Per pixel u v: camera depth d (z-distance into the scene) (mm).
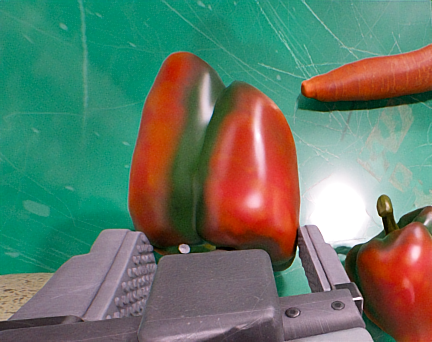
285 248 155
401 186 248
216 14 203
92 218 181
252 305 67
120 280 110
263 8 212
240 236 139
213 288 70
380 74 219
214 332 63
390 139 244
